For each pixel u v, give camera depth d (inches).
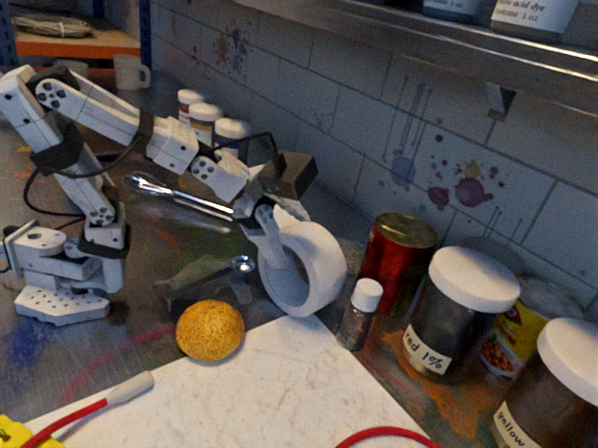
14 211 22.39
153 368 15.46
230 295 19.61
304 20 18.72
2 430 12.04
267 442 13.72
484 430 15.62
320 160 31.97
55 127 13.13
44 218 22.31
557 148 18.35
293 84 32.79
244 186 16.66
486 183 21.36
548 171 18.84
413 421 15.36
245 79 38.50
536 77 11.43
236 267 21.24
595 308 18.39
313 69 30.49
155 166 30.00
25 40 48.35
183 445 13.17
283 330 18.19
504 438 14.61
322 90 30.16
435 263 15.85
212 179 15.46
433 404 16.24
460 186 22.57
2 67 43.98
